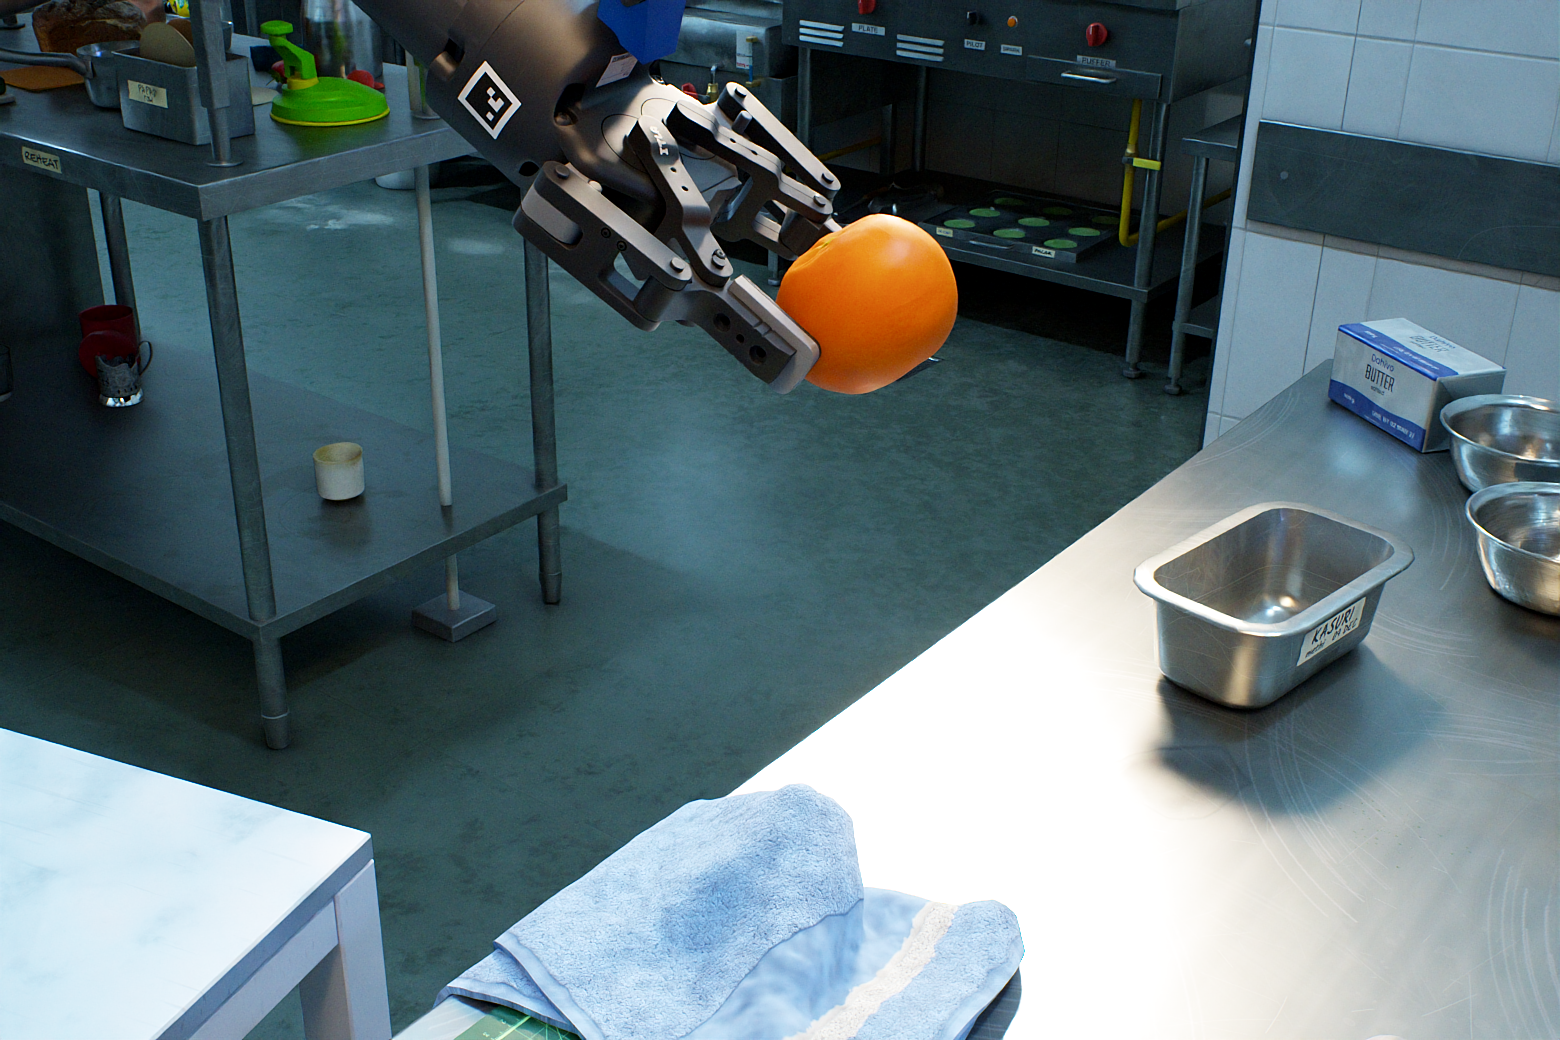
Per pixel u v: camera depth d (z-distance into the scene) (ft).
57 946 2.663
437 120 8.187
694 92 14.721
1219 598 3.485
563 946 2.533
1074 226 14.048
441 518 9.123
